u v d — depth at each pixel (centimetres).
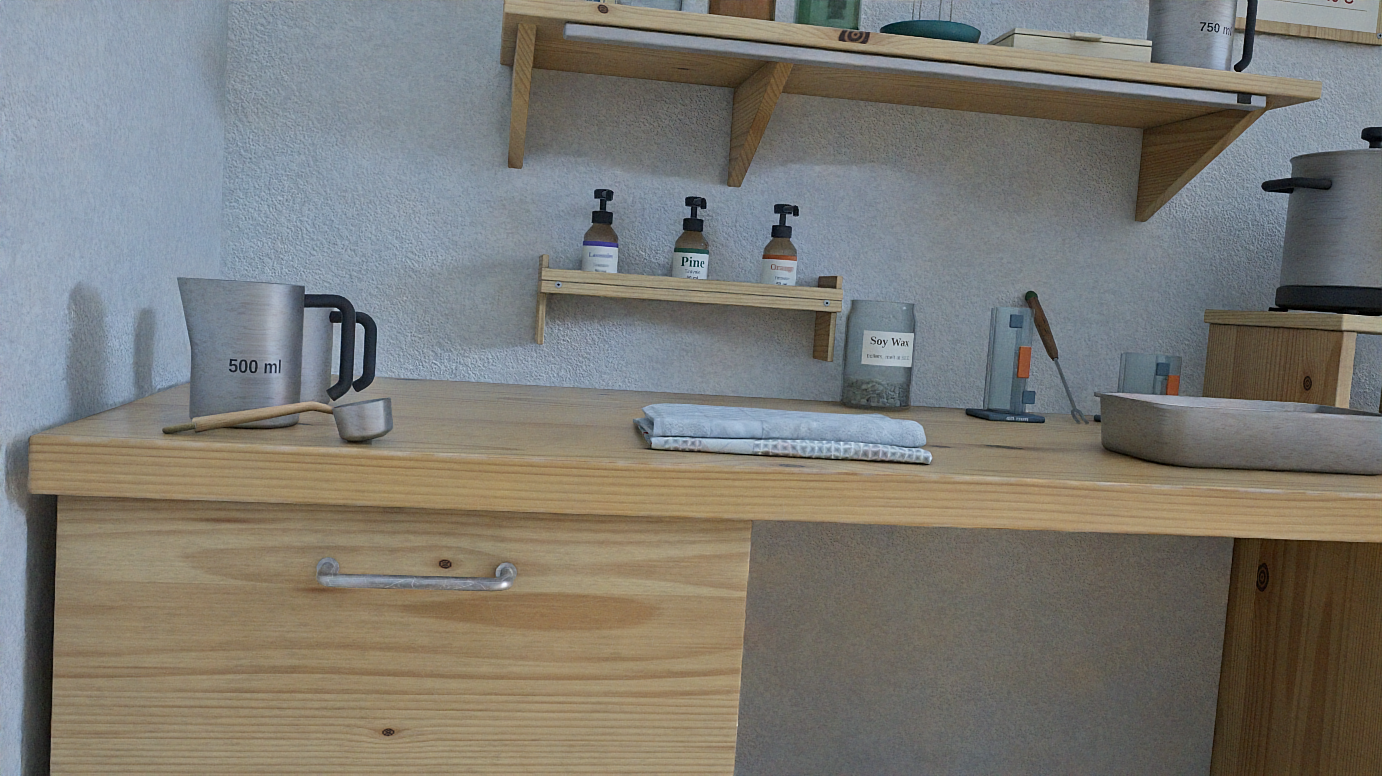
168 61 115.1
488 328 147.6
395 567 88.7
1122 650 165.8
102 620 85.6
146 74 108.1
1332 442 109.1
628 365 150.9
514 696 91.0
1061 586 163.4
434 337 146.6
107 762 86.5
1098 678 165.6
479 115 145.2
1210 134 144.1
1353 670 143.1
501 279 147.3
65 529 84.6
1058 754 165.6
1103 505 93.3
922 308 156.6
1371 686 140.1
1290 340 140.8
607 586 91.5
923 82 137.4
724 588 93.0
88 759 86.3
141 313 110.6
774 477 88.7
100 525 85.0
